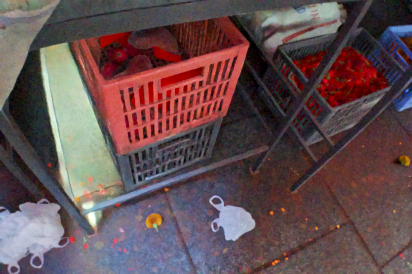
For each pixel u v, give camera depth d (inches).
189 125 32.75
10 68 10.57
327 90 45.47
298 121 46.09
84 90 47.36
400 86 23.29
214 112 33.69
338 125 46.67
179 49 36.71
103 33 13.15
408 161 49.07
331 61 24.92
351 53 51.02
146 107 25.74
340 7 67.80
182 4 13.70
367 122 27.70
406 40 57.46
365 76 47.16
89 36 12.95
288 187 44.20
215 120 35.30
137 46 33.93
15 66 10.63
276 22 56.69
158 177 41.21
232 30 27.27
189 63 23.84
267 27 56.92
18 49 10.09
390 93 24.44
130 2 12.33
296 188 42.42
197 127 34.29
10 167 29.44
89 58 22.32
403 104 55.85
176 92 31.95
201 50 34.82
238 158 36.39
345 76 45.52
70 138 43.20
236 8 15.33
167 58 35.98
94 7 11.77
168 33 34.93
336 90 46.12
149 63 31.63
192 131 34.47
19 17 8.72
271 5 16.24
